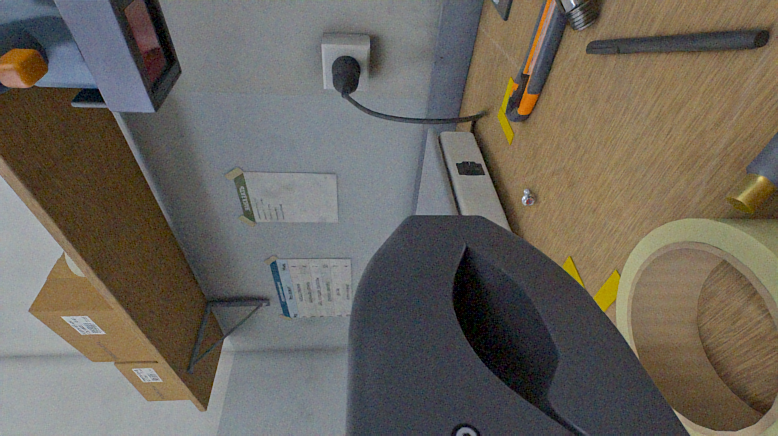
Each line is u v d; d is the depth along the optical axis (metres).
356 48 0.593
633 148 0.265
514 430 0.070
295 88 0.682
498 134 0.516
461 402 0.074
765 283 0.142
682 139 0.225
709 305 0.207
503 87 0.499
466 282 0.125
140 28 0.278
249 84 0.672
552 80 0.374
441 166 0.518
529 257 0.115
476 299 0.123
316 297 1.158
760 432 0.144
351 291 1.144
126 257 0.723
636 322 0.212
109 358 0.891
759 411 0.182
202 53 0.629
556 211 0.366
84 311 0.734
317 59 0.647
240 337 1.309
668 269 0.203
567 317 0.093
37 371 1.285
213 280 1.071
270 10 0.589
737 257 0.153
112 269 0.682
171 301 0.901
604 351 0.085
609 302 0.288
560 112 0.359
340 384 1.325
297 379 1.326
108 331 0.796
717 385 0.197
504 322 0.111
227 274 1.056
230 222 0.913
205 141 0.750
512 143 0.469
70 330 0.784
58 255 0.960
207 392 1.122
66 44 0.264
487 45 0.560
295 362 1.365
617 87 0.281
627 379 0.080
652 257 0.196
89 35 0.252
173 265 0.910
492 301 0.115
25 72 0.241
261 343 1.348
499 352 0.117
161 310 0.854
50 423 1.187
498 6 0.500
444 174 0.506
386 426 0.070
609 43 0.276
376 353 0.082
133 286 0.746
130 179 0.735
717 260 0.200
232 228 0.928
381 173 0.833
